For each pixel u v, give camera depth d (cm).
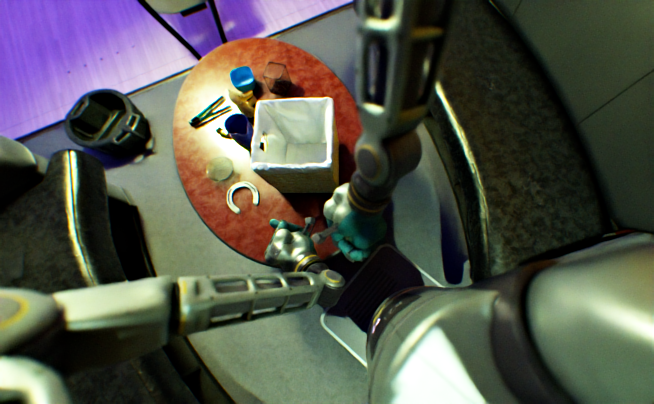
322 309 125.4
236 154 86.8
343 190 42.2
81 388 79.3
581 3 80.9
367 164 27.7
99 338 22.6
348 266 130.0
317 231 79.8
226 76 94.5
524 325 21.3
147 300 26.2
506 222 88.0
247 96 86.9
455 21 108.9
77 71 162.3
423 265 129.3
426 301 31.6
